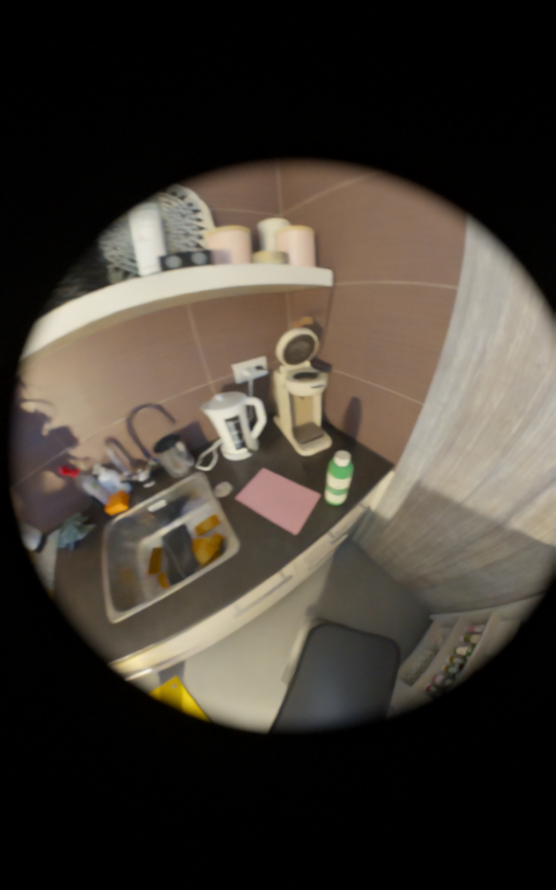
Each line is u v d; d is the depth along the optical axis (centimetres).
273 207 39.1
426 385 41.6
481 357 28.0
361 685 28.4
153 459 58.2
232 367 67.8
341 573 104.8
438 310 30.3
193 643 46.4
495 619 35.4
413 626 74.0
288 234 33.8
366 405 61.6
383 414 57.5
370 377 54.8
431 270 26.4
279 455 70.2
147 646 23.7
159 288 24.7
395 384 49.0
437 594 68.0
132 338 41.1
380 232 28.3
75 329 19.0
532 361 19.7
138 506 53.6
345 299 46.9
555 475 21.1
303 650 39.9
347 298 46.3
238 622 63.8
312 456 68.8
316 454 69.5
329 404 77.5
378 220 26.5
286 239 34.9
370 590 94.7
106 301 19.9
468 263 20.1
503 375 25.7
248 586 36.9
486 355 26.9
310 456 68.8
